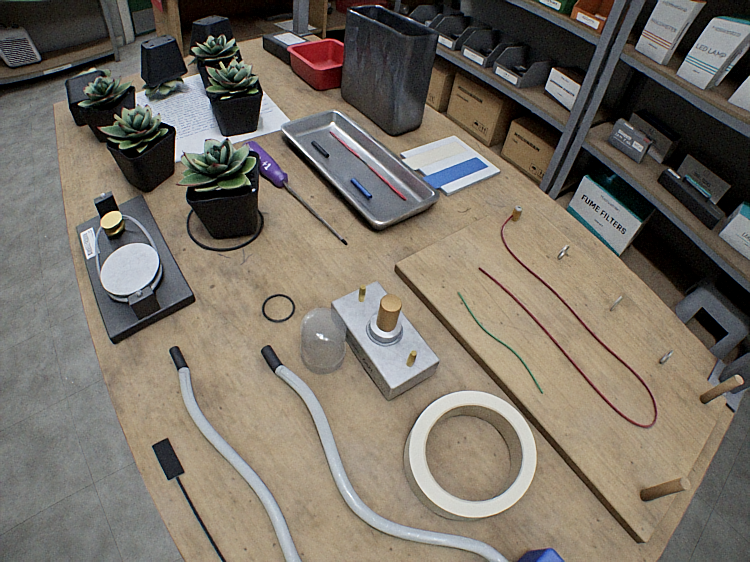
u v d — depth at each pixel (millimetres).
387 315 312
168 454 280
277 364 332
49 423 1017
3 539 826
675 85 991
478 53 1610
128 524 891
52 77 2415
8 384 1065
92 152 501
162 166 449
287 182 485
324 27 1845
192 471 277
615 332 380
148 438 287
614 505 271
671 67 1060
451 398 313
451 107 1979
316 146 520
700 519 1011
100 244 386
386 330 328
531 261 428
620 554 256
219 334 354
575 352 362
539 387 335
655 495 259
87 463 970
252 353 346
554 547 261
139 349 334
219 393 320
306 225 444
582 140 1380
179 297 358
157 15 1625
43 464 941
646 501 273
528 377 343
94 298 359
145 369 323
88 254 376
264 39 710
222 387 324
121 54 2666
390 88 515
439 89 1962
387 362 326
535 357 356
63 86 2324
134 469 991
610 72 1153
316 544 256
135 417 296
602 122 1670
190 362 333
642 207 1454
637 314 398
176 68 562
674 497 275
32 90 2280
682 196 1194
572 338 372
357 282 404
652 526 260
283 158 513
